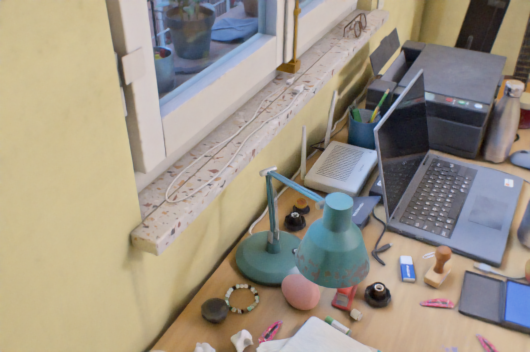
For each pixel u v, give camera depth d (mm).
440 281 983
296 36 1134
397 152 1132
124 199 731
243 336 867
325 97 1418
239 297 974
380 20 1518
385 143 1066
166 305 928
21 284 601
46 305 648
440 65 1494
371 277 1016
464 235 1093
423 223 1123
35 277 618
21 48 515
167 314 940
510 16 2182
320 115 1422
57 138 589
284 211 1179
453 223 1123
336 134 1457
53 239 628
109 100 649
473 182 1246
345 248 801
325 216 801
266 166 1172
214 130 1001
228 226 1074
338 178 1226
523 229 1067
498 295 975
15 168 548
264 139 990
